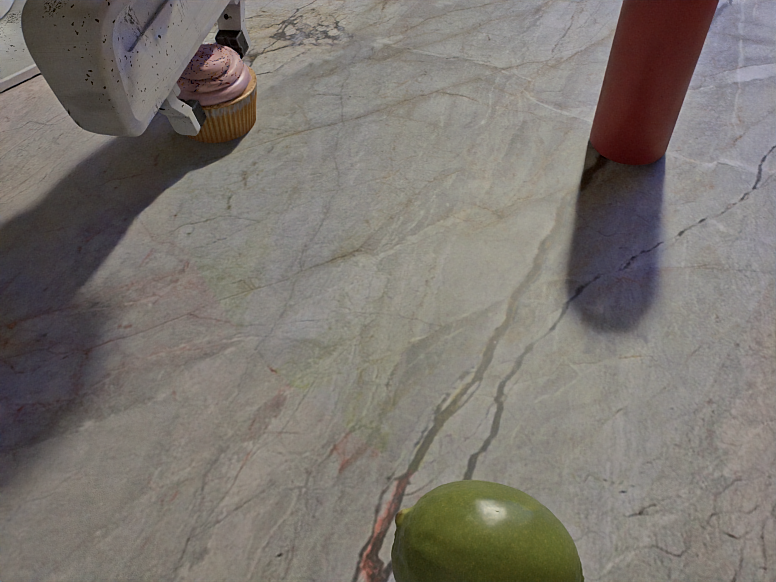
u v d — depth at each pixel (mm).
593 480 330
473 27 610
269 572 300
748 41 601
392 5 634
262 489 325
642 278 416
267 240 433
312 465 333
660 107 451
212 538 309
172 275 413
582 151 496
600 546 309
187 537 310
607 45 593
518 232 441
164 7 405
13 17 592
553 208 456
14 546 306
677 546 310
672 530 315
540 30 608
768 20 625
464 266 421
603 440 344
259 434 344
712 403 359
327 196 461
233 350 377
